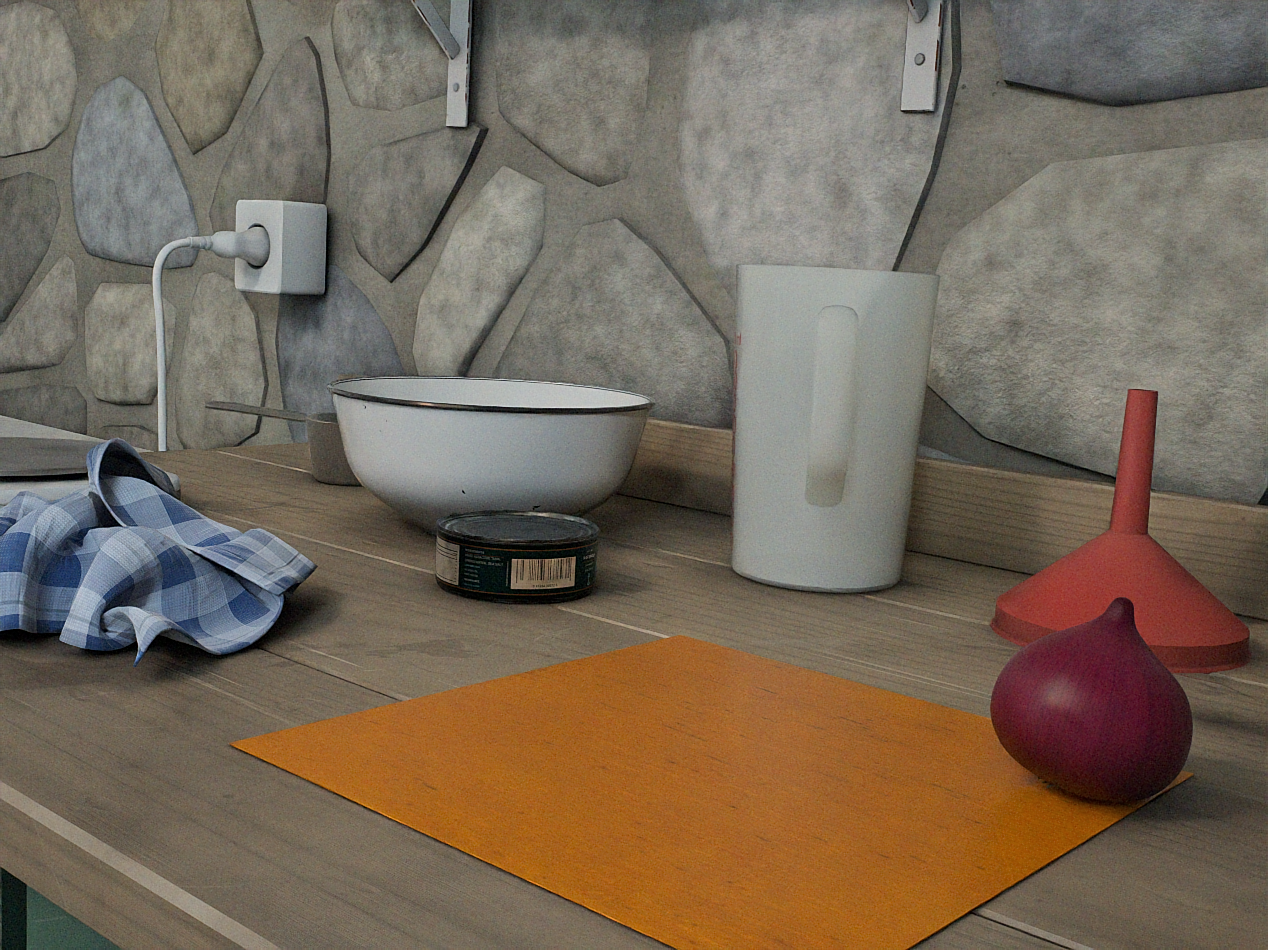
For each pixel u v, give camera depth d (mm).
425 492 822
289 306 1384
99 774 455
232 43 1410
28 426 1539
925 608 755
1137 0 819
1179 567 695
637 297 1085
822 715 556
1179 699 465
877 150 937
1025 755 469
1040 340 872
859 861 418
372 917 367
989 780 493
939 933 376
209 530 689
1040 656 472
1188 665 656
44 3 1672
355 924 363
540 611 701
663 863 408
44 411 1718
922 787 482
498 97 1173
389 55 1259
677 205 1064
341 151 1324
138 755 474
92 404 1658
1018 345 882
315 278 1326
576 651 632
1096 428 851
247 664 584
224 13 1416
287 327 1387
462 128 1200
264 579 633
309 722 517
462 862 404
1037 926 384
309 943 352
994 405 894
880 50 930
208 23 1435
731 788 471
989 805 469
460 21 1185
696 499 1026
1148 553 691
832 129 959
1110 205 841
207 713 520
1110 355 843
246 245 1294
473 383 988
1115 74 830
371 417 821
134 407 1596
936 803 468
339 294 1331
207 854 400
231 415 1454
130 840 406
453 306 1221
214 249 1280
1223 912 399
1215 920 394
